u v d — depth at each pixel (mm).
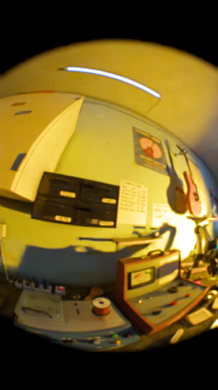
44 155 258
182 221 800
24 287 164
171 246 676
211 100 351
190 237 829
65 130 354
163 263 354
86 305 160
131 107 925
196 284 219
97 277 406
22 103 140
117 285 287
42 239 361
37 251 331
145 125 977
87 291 316
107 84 553
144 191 668
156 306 150
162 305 148
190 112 740
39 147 200
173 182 860
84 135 583
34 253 320
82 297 252
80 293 286
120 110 880
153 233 537
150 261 341
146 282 277
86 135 589
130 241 446
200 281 283
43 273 300
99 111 723
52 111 196
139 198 636
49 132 214
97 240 470
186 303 116
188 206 700
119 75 403
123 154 676
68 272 358
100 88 616
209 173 1899
